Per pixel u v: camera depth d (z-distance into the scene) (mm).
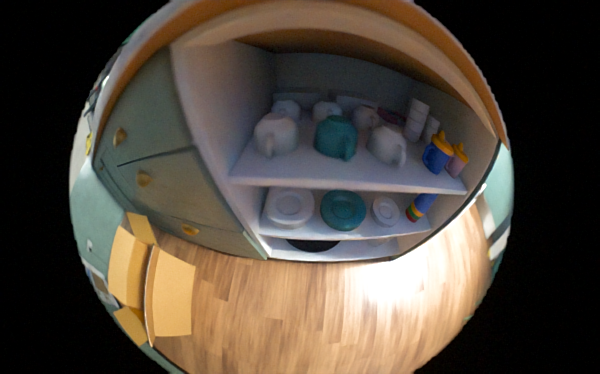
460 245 470
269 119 238
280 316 475
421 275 482
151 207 368
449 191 190
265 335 391
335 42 187
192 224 376
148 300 164
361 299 497
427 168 233
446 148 160
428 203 307
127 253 299
